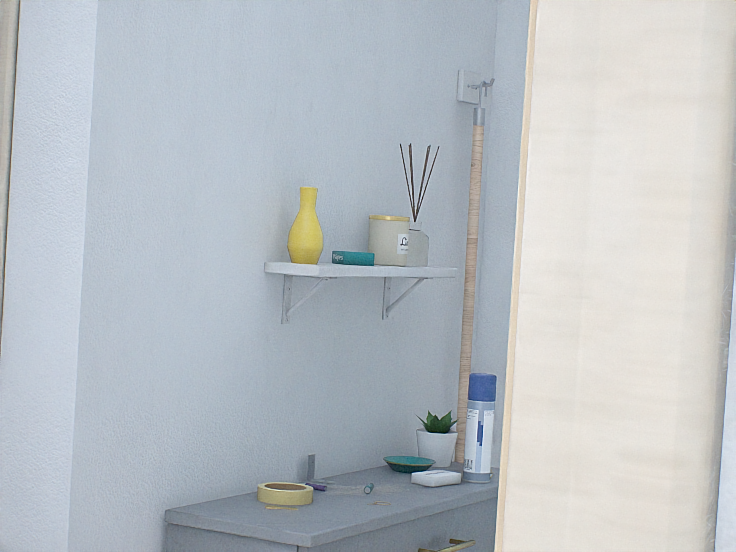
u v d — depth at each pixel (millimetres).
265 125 3001
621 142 422
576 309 431
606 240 425
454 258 3716
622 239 421
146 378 2741
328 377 3263
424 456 3484
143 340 2726
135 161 2674
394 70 3410
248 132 2954
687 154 410
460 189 3718
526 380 439
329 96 3191
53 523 2604
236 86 2911
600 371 426
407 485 3203
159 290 2755
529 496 437
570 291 432
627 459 419
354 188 3300
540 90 437
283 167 3064
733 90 409
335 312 3269
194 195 2824
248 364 3008
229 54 2885
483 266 3837
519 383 440
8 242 2650
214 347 2909
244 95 2935
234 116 2912
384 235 3273
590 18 429
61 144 2596
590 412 428
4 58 2635
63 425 2594
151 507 2778
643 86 417
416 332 3579
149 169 2708
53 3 2605
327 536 2688
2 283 2650
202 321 2871
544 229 435
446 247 3677
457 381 3774
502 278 3813
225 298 2928
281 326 3098
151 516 2780
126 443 2705
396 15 3401
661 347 414
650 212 416
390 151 3420
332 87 3198
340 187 3252
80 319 2580
